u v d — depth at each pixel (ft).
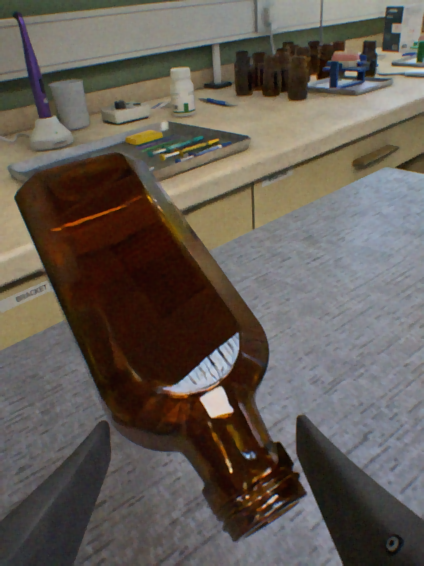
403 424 1.002
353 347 1.228
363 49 3.812
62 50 3.254
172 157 2.493
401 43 5.408
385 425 1.004
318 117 3.032
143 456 0.988
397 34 5.386
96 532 0.852
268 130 2.849
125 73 3.842
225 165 2.332
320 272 1.563
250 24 4.286
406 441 0.964
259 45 4.702
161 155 2.423
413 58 4.865
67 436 1.051
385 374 1.134
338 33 5.448
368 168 3.295
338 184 3.107
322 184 2.981
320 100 3.482
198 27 3.927
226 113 3.355
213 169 2.294
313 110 3.216
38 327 1.954
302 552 0.791
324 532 0.817
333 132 2.745
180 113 3.350
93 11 3.297
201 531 0.838
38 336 1.386
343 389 1.104
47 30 3.139
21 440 1.052
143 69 3.938
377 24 5.890
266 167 2.452
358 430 0.999
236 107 3.506
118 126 3.288
